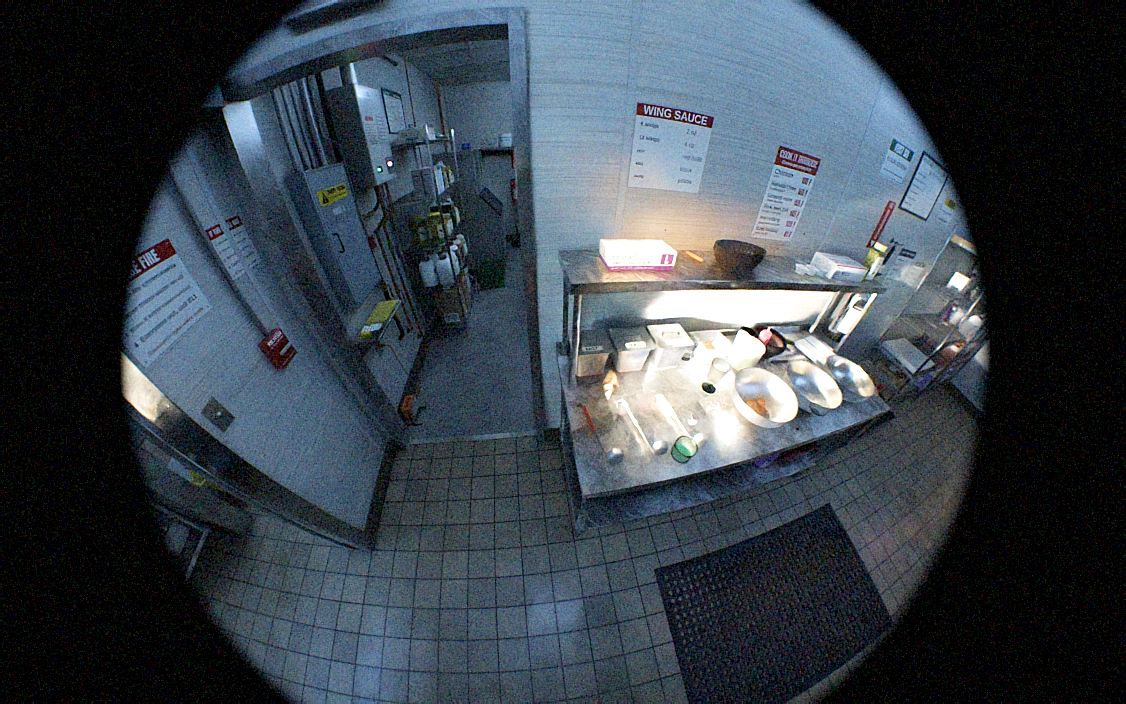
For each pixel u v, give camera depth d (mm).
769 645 898
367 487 1410
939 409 1864
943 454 1472
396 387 1977
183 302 486
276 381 869
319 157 1020
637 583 1236
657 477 844
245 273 721
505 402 2194
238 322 698
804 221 1001
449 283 2423
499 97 3368
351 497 1243
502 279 3803
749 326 1435
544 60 589
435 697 806
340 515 1122
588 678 905
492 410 2133
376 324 1559
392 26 452
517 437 1953
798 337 1418
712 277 848
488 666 939
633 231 998
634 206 930
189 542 893
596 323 1288
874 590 932
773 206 948
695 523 1458
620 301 1218
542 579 1268
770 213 971
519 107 665
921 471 1417
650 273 849
